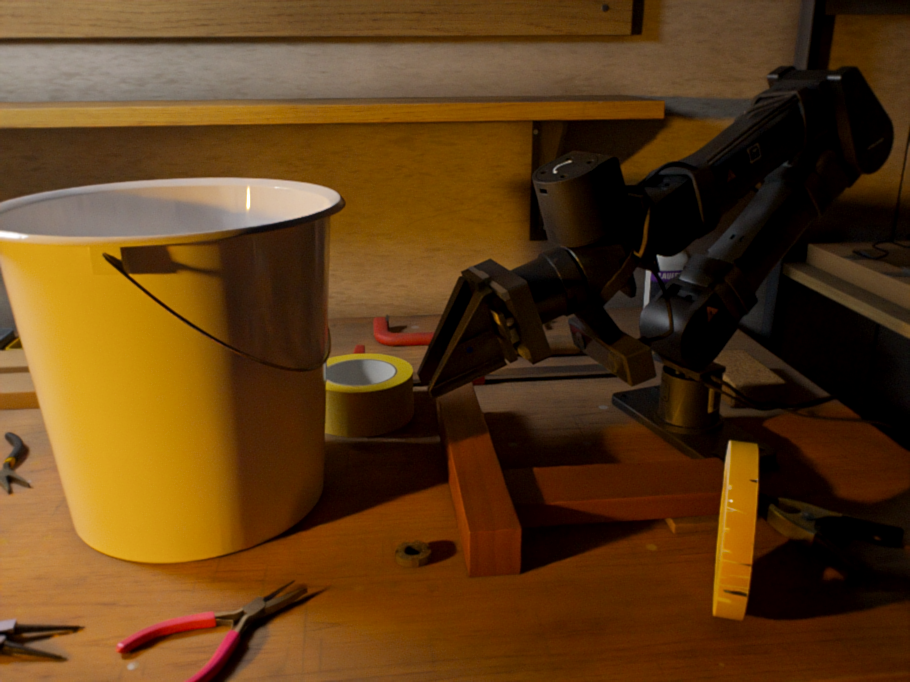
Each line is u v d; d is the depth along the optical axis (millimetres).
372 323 1207
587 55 1153
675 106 1189
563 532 674
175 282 550
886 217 1279
